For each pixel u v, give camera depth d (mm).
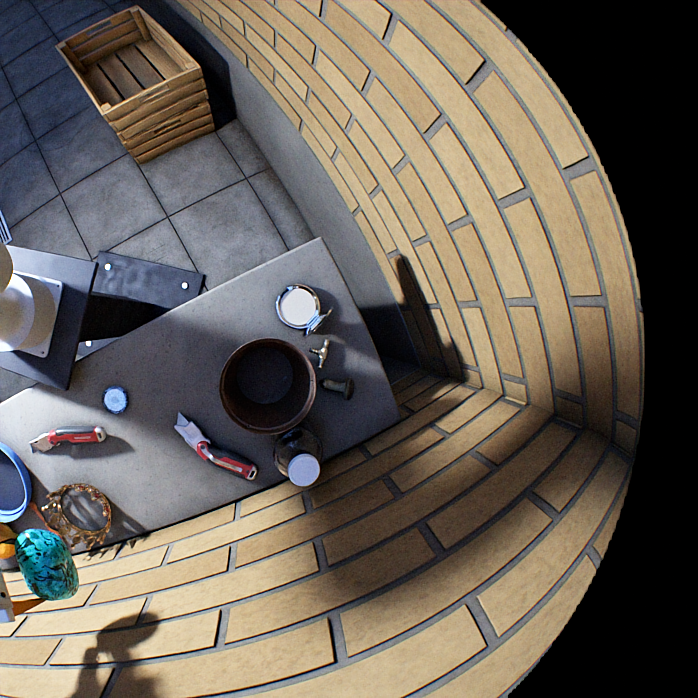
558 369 262
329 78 479
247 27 588
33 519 762
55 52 1331
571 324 215
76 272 648
